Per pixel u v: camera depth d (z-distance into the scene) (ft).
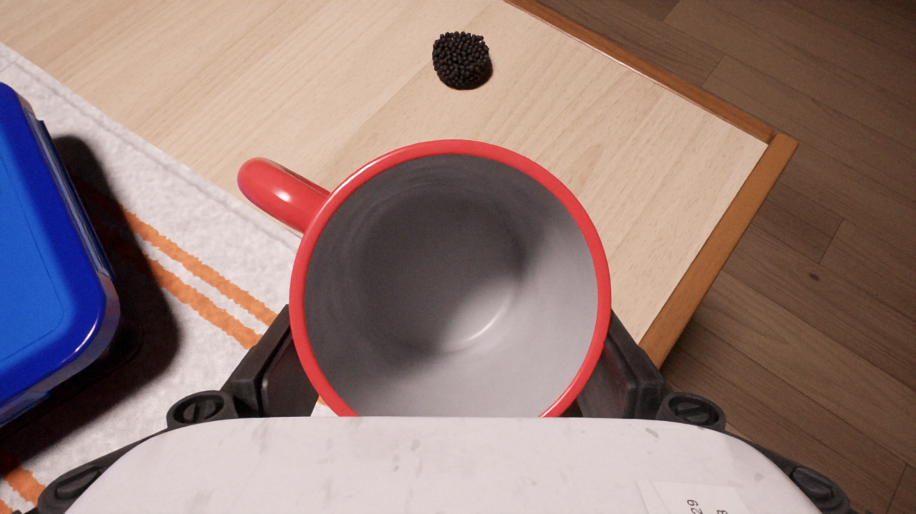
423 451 0.214
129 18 1.566
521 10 1.555
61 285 0.958
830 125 4.313
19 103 1.136
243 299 1.183
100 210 1.285
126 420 1.079
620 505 0.189
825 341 3.578
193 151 1.362
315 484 0.196
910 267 3.788
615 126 1.370
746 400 3.429
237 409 0.339
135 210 1.283
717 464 0.212
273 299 1.181
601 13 4.877
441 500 0.189
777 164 1.314
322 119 1.397
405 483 0.197
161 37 1.531
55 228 1.002
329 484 0.196
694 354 3.559
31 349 0.909
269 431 0.226
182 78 1.465
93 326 0.921
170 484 0.198
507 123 1.380
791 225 3.944
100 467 0.286
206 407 0.317
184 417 0.308
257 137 1.377
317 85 1.445
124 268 1.219
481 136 1.364
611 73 1.443
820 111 4.373
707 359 3.544
